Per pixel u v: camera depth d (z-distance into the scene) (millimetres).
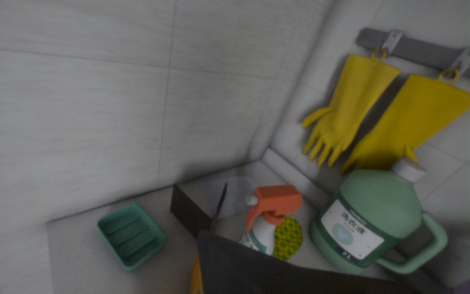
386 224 372
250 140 637
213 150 551
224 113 493
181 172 522
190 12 314
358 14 471
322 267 456
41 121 278
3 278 383
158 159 448
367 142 461
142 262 351
